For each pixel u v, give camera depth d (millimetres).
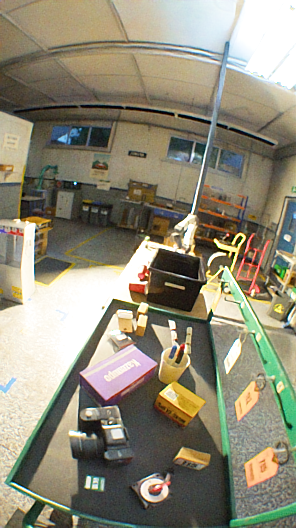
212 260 3417
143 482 247
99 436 308
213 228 5753
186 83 3075
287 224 4421
